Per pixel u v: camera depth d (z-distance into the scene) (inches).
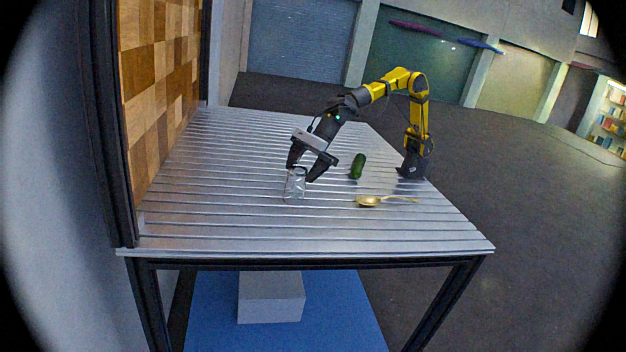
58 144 17.33
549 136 319.08
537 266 85.85
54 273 17.10
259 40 301.12
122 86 20.08
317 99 246.26
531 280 79.19
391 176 41.18
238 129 47.36
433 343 56.73
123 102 20.60
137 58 22.30
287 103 215.33
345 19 305.82
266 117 55.89
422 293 69.22
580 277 83.13
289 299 43.44
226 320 44.53
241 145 41.72
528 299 71.78
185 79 41.32
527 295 73.17
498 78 373.78
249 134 46.33
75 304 19.71
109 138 16.51
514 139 255.23
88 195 21.95
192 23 41.46
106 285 25.60
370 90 29.96
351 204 32.34
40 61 14.23
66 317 18.20
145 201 26.60
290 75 325.25
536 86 391.11
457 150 184.80
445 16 310.31
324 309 49.85
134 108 22.95
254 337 42.85
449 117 283.84
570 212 129.32
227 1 116.45
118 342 27.92
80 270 20.75
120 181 17.99
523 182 154.51
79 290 20.47
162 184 29.25
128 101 21.53
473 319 63.73
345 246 25.70
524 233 103.55
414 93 32.40
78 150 19.99
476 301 69.09
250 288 43.73
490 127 282.33
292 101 223.82
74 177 19.67
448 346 56.42
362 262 27.03
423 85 32.46
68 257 19.01
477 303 68.51
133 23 20.43
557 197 144.07
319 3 293.19
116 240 20.15
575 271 85.87
